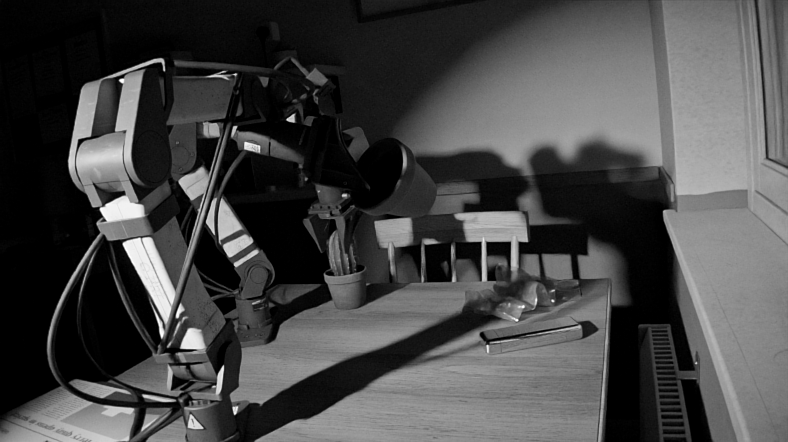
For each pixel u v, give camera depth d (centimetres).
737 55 113.7
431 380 82.7
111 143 56.3
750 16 102.9
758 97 104.9
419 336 100.1
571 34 162.0
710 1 113.5
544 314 102.5
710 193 121.2
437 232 153.3
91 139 58.3
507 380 79.5
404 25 178.6
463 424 69.5
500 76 171.5
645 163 161.8
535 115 170.2
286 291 139.0
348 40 186.1
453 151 181.2
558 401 71.7
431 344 95.9
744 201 118.9
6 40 244.3
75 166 57.6
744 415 44.5
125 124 56.1
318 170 83.6
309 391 83.8
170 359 67.1
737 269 80.7
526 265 180.0
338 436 70.3
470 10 170.7
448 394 77.8
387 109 186.1
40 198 253.9
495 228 147.1
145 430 66.8
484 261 148.4
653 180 161.1
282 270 212.3
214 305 69.1
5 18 242.2
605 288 111.4
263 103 81.1
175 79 65.4
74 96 232.3
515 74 169.9
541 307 106.2
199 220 58.8
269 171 206.1
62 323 265.3
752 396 47.0
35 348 244.8
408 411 74.5
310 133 83.1
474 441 65.4
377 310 116.8
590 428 64.4
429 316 109.5
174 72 198.1
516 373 81.2
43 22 233.3
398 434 69.1
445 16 173.6
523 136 172.7
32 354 242.4
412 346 96.1
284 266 211.7
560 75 165.4
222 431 68.1
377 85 185.6
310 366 92.9
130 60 219.3
